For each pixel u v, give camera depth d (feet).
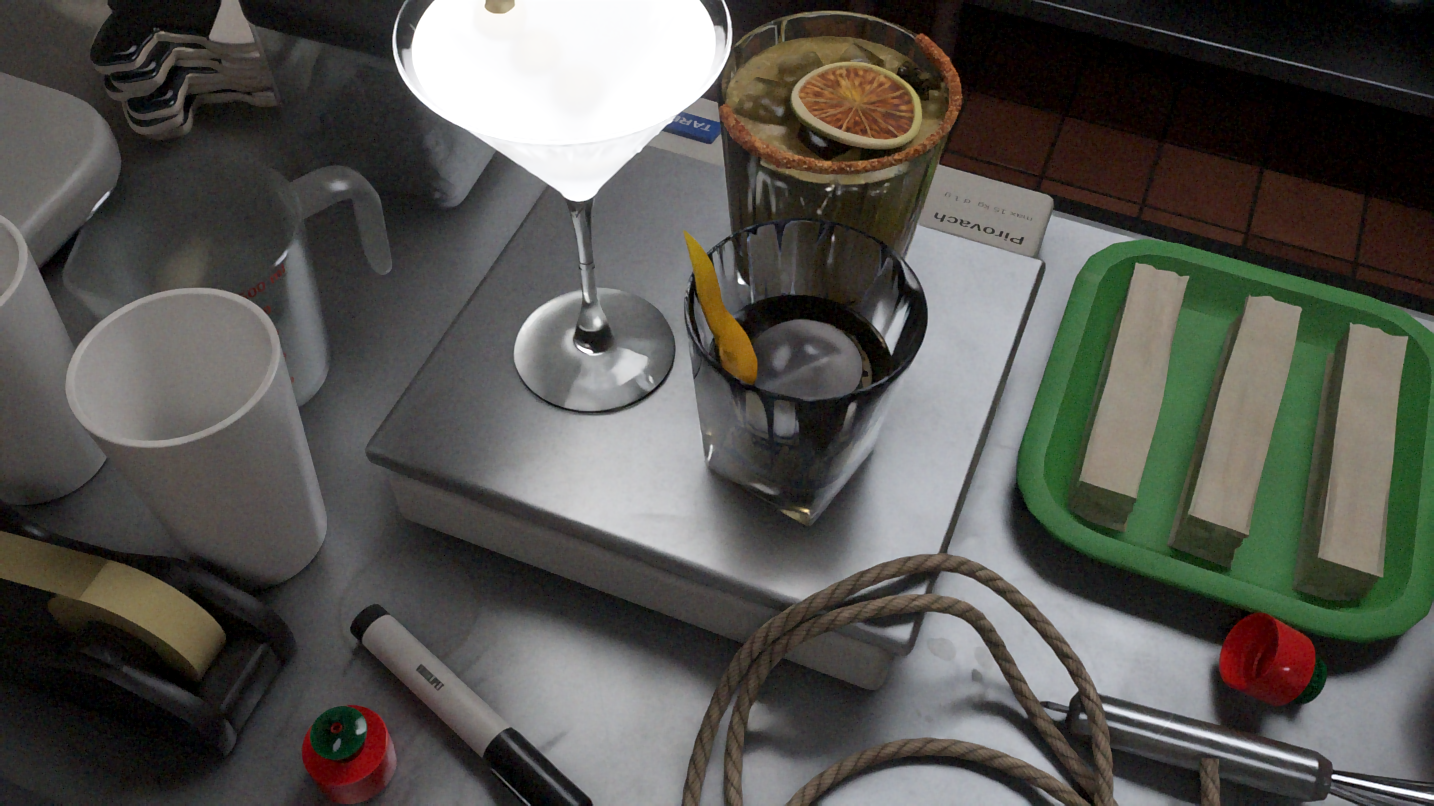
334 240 2.393
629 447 1.893
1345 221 6.662
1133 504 2.076
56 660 1.747
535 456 1.880
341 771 1.733
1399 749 1.854
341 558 2.000
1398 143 7.017
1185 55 6.436
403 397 1.939
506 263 2.101
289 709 1.854
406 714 1.853
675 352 1.999
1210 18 6.451
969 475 1.879
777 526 1.818
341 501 2.061
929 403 1.951
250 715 1.848
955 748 1.812
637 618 1.950
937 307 2.064
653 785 1.799
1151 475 2.110
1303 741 1.858
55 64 2.663
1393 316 2.239
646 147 2.269
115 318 1.740
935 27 6.887
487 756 1.774
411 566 1.994
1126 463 2.018
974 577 1.801
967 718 1.867
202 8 2.519
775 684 1.891
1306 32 6.399
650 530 1.810
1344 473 2.013
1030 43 7.470
